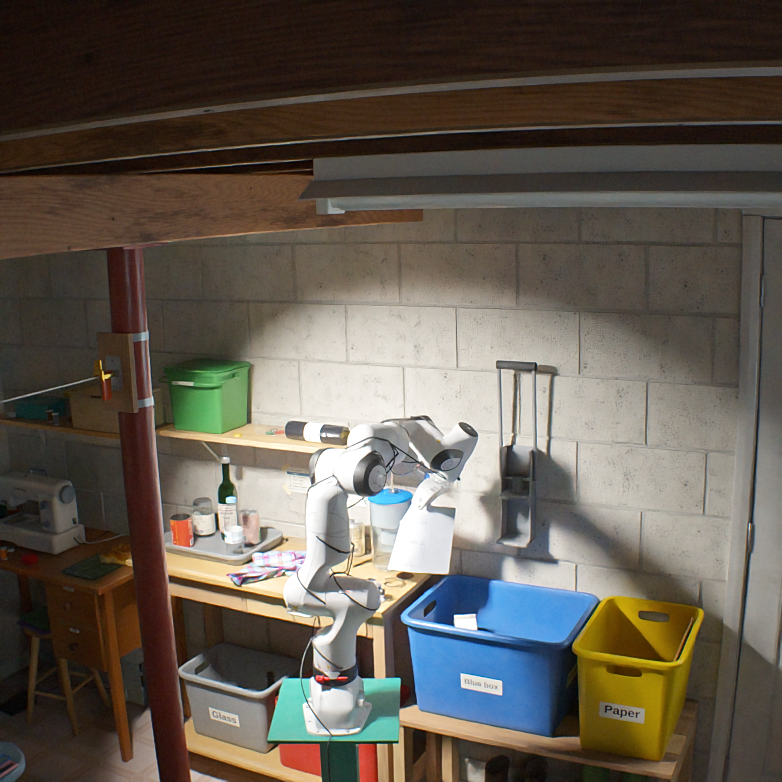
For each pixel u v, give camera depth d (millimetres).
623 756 2575
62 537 3607
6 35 799
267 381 3389
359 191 1514
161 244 1918
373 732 2401
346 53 651
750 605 2732
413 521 2970
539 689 2668
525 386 2947
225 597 3101
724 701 2803
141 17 726
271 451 3438
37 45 783
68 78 773
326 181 1572
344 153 1571
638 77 591
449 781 3266
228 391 3288
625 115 960
